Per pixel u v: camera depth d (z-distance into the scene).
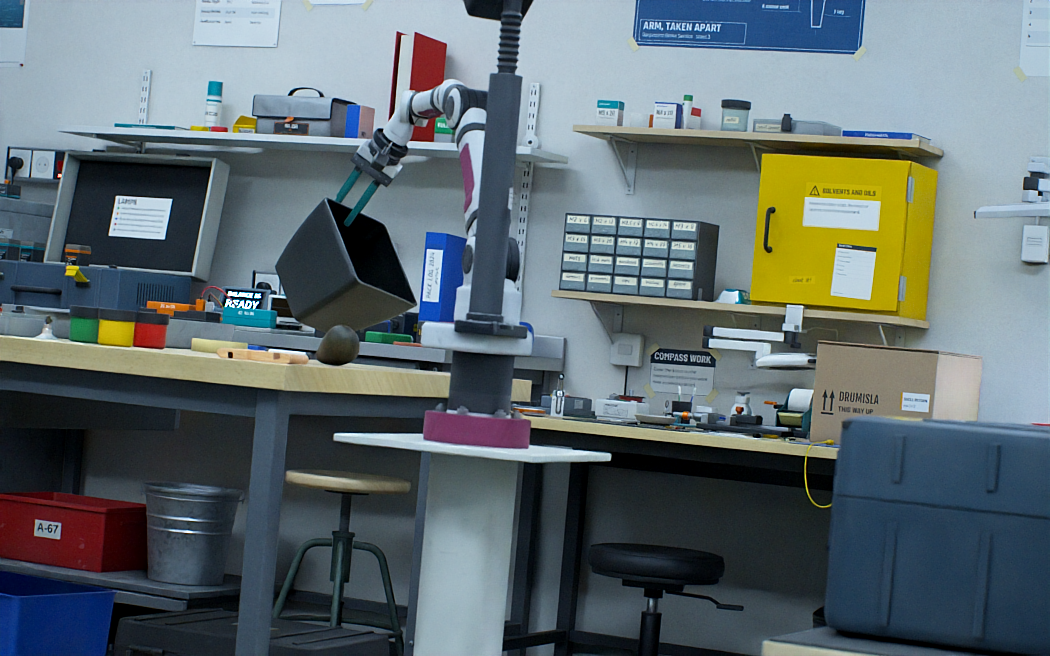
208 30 7.234
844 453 3.010
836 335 6.322
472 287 3.765
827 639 2.959
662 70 6.591
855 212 6.065
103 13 7.411
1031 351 6.108
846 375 5.687
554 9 6.743
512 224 6.763
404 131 4.301
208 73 7.230
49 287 6.682
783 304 6.155
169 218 7.063
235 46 7.194
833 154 6.366
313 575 6.980
